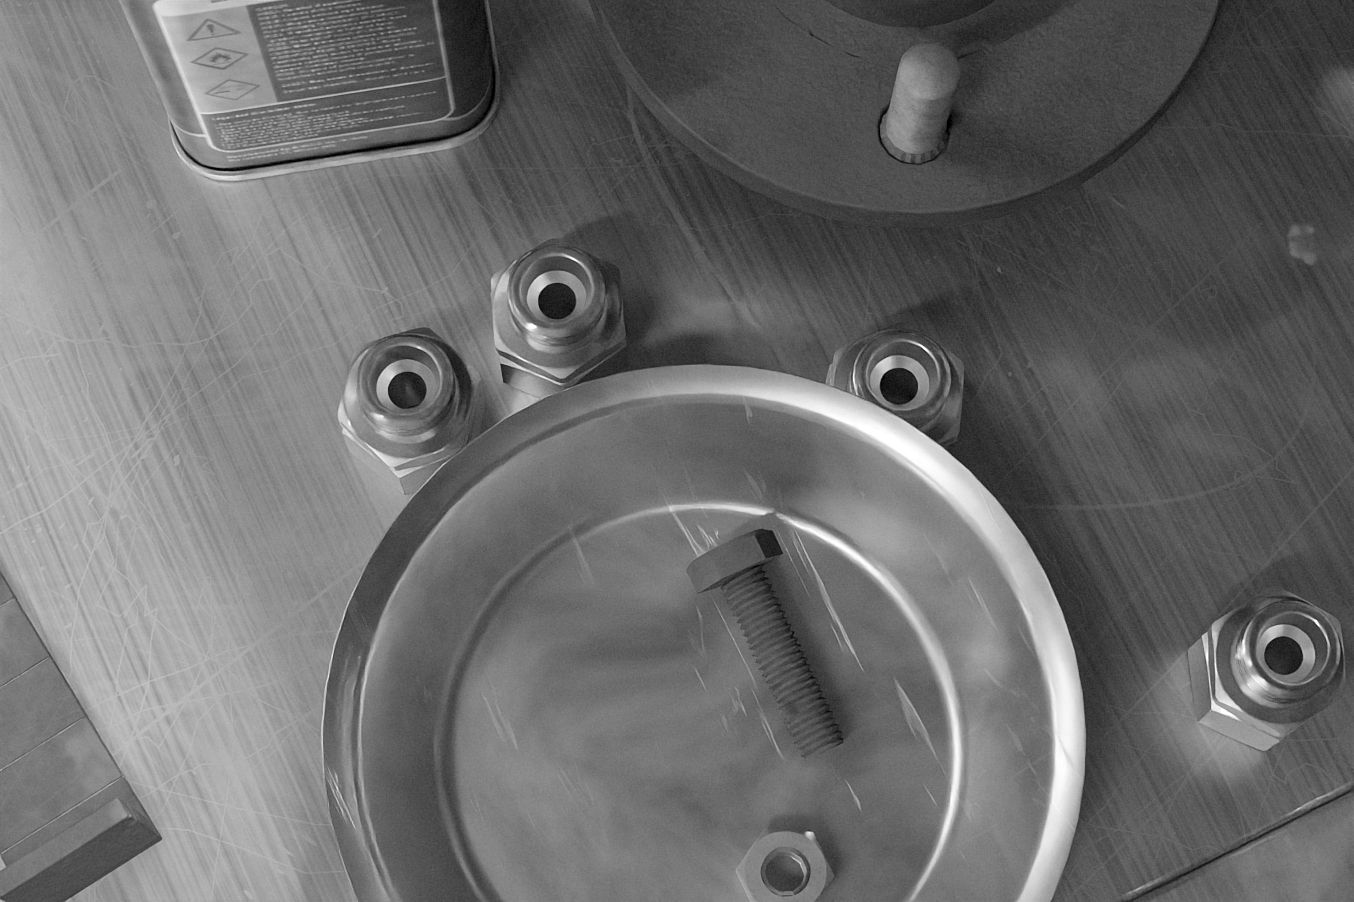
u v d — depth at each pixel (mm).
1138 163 627
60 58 633
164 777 591
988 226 623
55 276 619
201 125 595
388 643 566
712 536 593
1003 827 562
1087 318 618
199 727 594
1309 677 562
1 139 627
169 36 548
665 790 579
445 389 574
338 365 614
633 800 578
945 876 571
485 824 577
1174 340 617
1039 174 567
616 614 588
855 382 575
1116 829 589
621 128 629
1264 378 615
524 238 622
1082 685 597
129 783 591
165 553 603
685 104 570
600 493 588
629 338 616
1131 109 571
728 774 580
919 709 583
